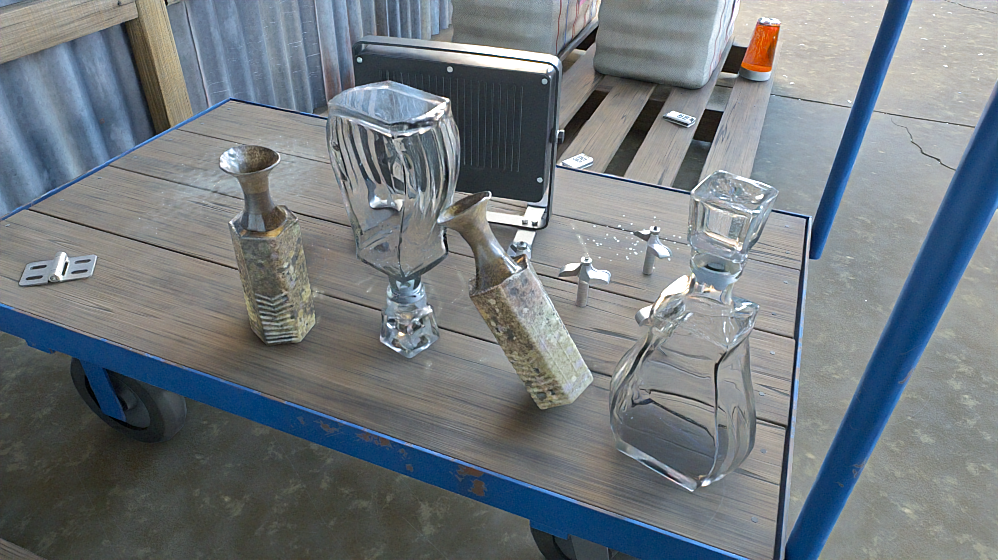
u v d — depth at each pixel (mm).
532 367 678
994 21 3010
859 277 1450
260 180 680
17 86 1220
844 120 2103
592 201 1067
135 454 1032
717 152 1604
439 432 692
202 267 900
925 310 428
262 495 981
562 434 694
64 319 811
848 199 1714
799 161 1873
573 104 1805
